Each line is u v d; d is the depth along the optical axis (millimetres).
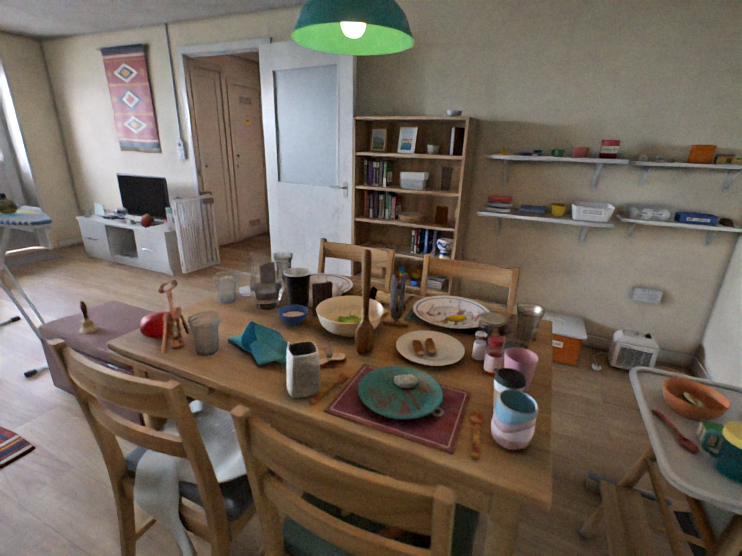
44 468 1587
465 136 2357
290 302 1330
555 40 2274
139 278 3746
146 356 1047
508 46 2382
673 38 2057
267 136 3214
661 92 2141
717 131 2091
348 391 916
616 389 2225
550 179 2498
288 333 1194
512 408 794
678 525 1425
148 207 3928
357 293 1529
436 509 512
